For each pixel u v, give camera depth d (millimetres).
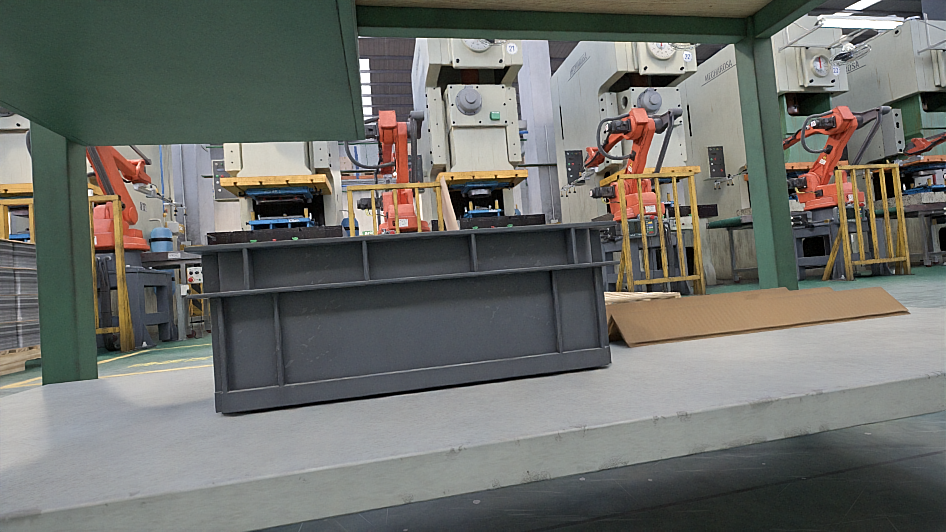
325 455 287
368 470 272
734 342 562
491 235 460
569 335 470
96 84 551
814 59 6303
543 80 9267
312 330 423
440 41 5475
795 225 5405
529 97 9330
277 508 262
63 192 714
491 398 392
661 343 596
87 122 658
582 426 301
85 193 755
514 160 5961
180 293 4071
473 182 5719
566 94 7443
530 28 885
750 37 970
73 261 713
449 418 344
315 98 642
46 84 541
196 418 408
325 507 267
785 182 965
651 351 548
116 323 3571
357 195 13286
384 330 436
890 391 346
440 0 832
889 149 7250
